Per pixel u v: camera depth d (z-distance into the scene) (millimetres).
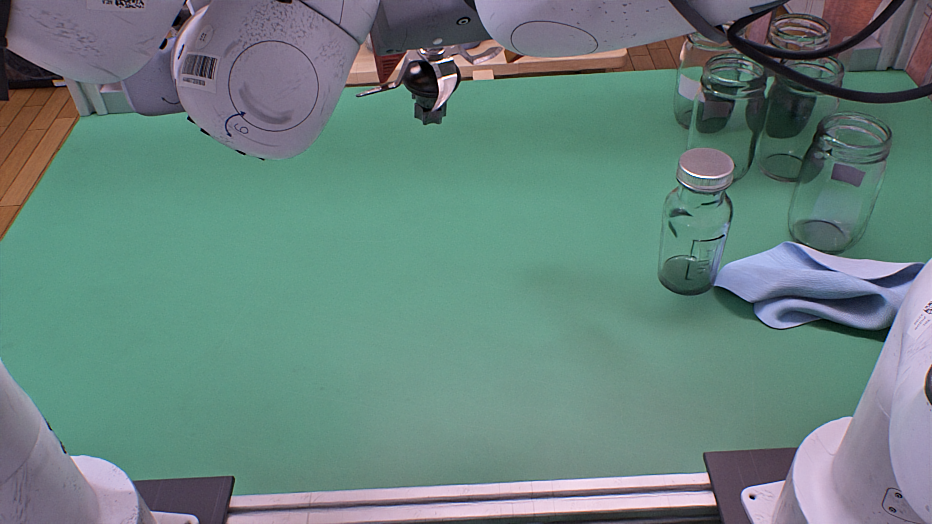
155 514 596
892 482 444
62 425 715
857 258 825
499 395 715
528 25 327
